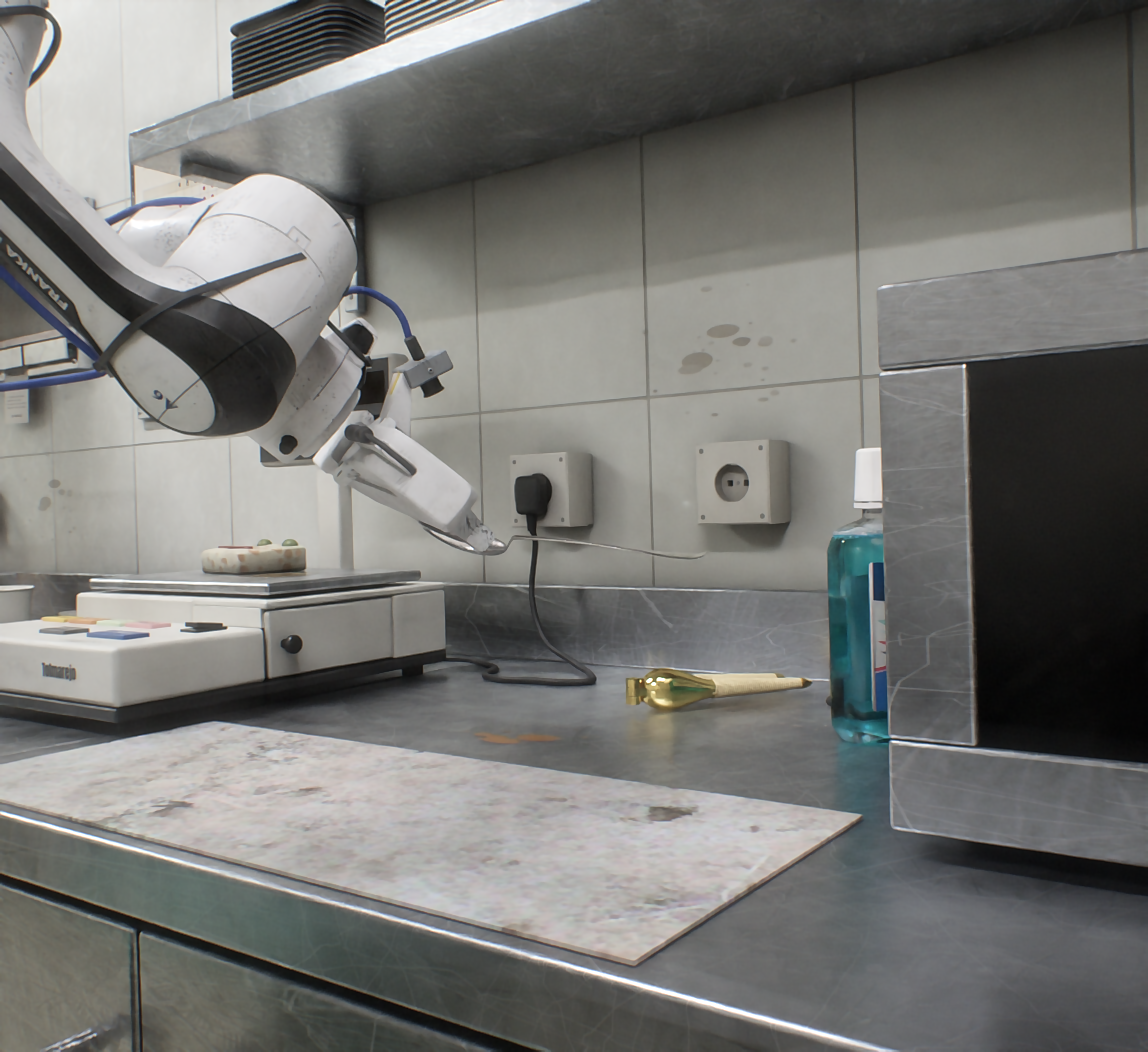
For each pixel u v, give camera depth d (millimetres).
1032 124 1006
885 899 505
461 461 1414
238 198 678
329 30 1202
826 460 1128
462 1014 476
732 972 432
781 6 926
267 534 1637
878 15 949
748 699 1023
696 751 816
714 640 1181
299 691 1141
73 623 1150
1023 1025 382
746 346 1178
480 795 697
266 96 1148
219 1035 578
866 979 422
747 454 1122
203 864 584
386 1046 506
